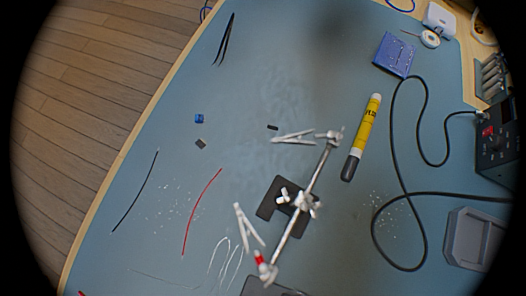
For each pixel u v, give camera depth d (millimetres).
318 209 268
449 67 356
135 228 247
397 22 379
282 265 246
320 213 266
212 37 338
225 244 249
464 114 327
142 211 254
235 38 340
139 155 274
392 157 295
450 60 362
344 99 318
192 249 245
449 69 354
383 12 385
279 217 262
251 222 258
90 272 227
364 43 355
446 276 249
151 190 262
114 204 254
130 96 1176
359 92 324
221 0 369
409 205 276
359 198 275
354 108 314
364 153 294
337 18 369
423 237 263
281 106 308
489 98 341
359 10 380
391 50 343
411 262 253
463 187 288
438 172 292
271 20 357
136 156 274
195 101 302
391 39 350
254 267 243
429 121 317
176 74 314
